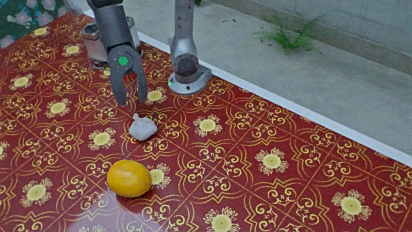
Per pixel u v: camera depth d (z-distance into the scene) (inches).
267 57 95.39
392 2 79.53
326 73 89.56
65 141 33.85
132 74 40.00
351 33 91.18
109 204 28.94
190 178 30.14
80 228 27.66
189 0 30.78
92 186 30.22
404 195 27.82
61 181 30.77
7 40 45.25
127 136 33.78
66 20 48.76
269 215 27.40
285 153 31.28
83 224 27.88
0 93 39.22
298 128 33.12
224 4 114.25
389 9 81.22
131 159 31.90
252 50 97.88
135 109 36.18
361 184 28.72
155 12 114.65
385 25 84.14
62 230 27.64
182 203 28.58
